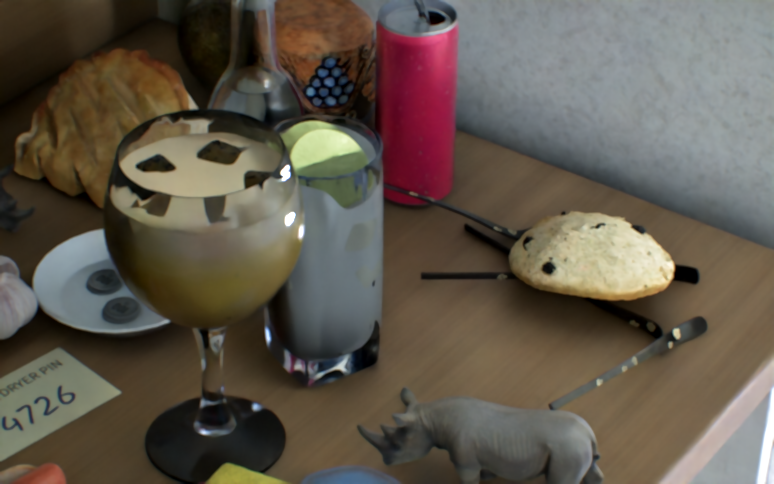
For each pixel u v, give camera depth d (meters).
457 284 1.227
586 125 1.347
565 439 1.023
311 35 1.297
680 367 1.162
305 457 1.088
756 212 1.296
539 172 1.338
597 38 1.307
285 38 1.299
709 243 1.271
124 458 1.083
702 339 1.185
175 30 1.494
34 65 1.408
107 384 1.135
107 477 1.069
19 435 1.095
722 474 1.360
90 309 1.190
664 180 1.329
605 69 1.315
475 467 1.041
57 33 1.418
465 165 1.343
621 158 1.343
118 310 1.184
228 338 1.176
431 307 1.207
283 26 1.303
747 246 1.269
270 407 1.123
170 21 1.553
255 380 1.143
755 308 1.213
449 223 1.283
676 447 1.101
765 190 1.283
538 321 1.197
